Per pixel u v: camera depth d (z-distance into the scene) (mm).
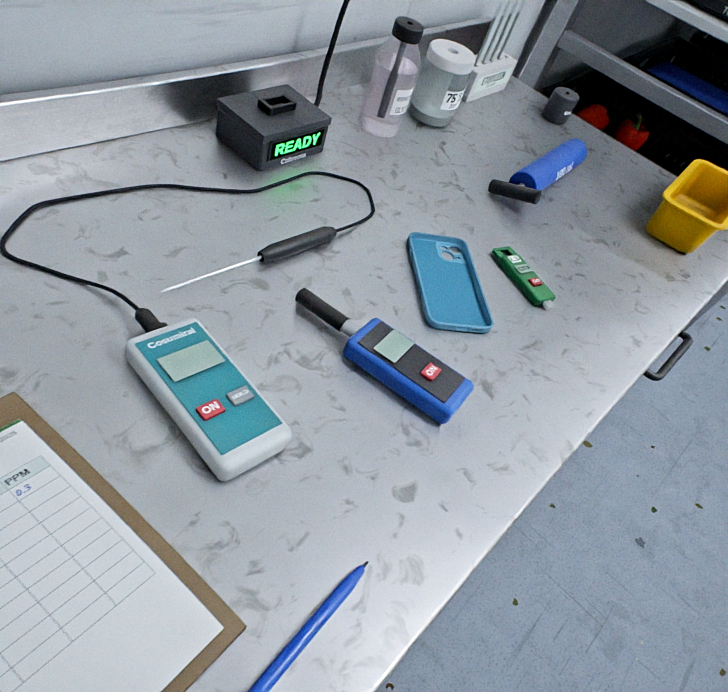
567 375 644
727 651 1505
